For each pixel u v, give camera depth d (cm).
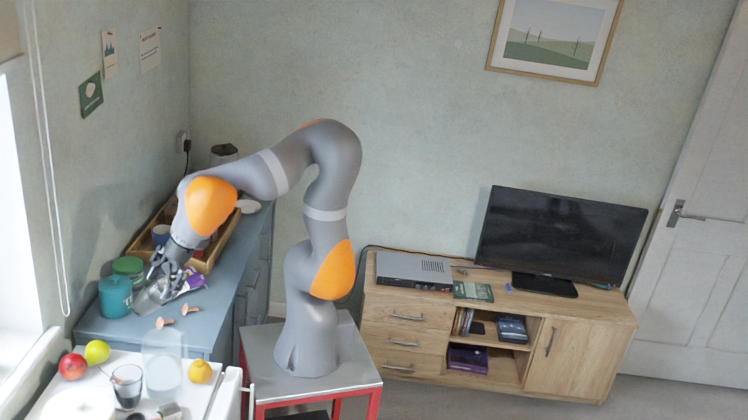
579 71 280.2
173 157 281.4
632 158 299.5
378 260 302.5
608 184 306.2
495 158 302.5
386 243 327.0
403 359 307.8
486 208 295.6
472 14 271.9
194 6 275.3
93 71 190.0
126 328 199.2
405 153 303.2
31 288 172.7
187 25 276.1
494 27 272.3
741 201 294.5
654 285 316.5
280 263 335.5
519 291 303.8
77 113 183.3
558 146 298.3
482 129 295.9
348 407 297.4
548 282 311.8
